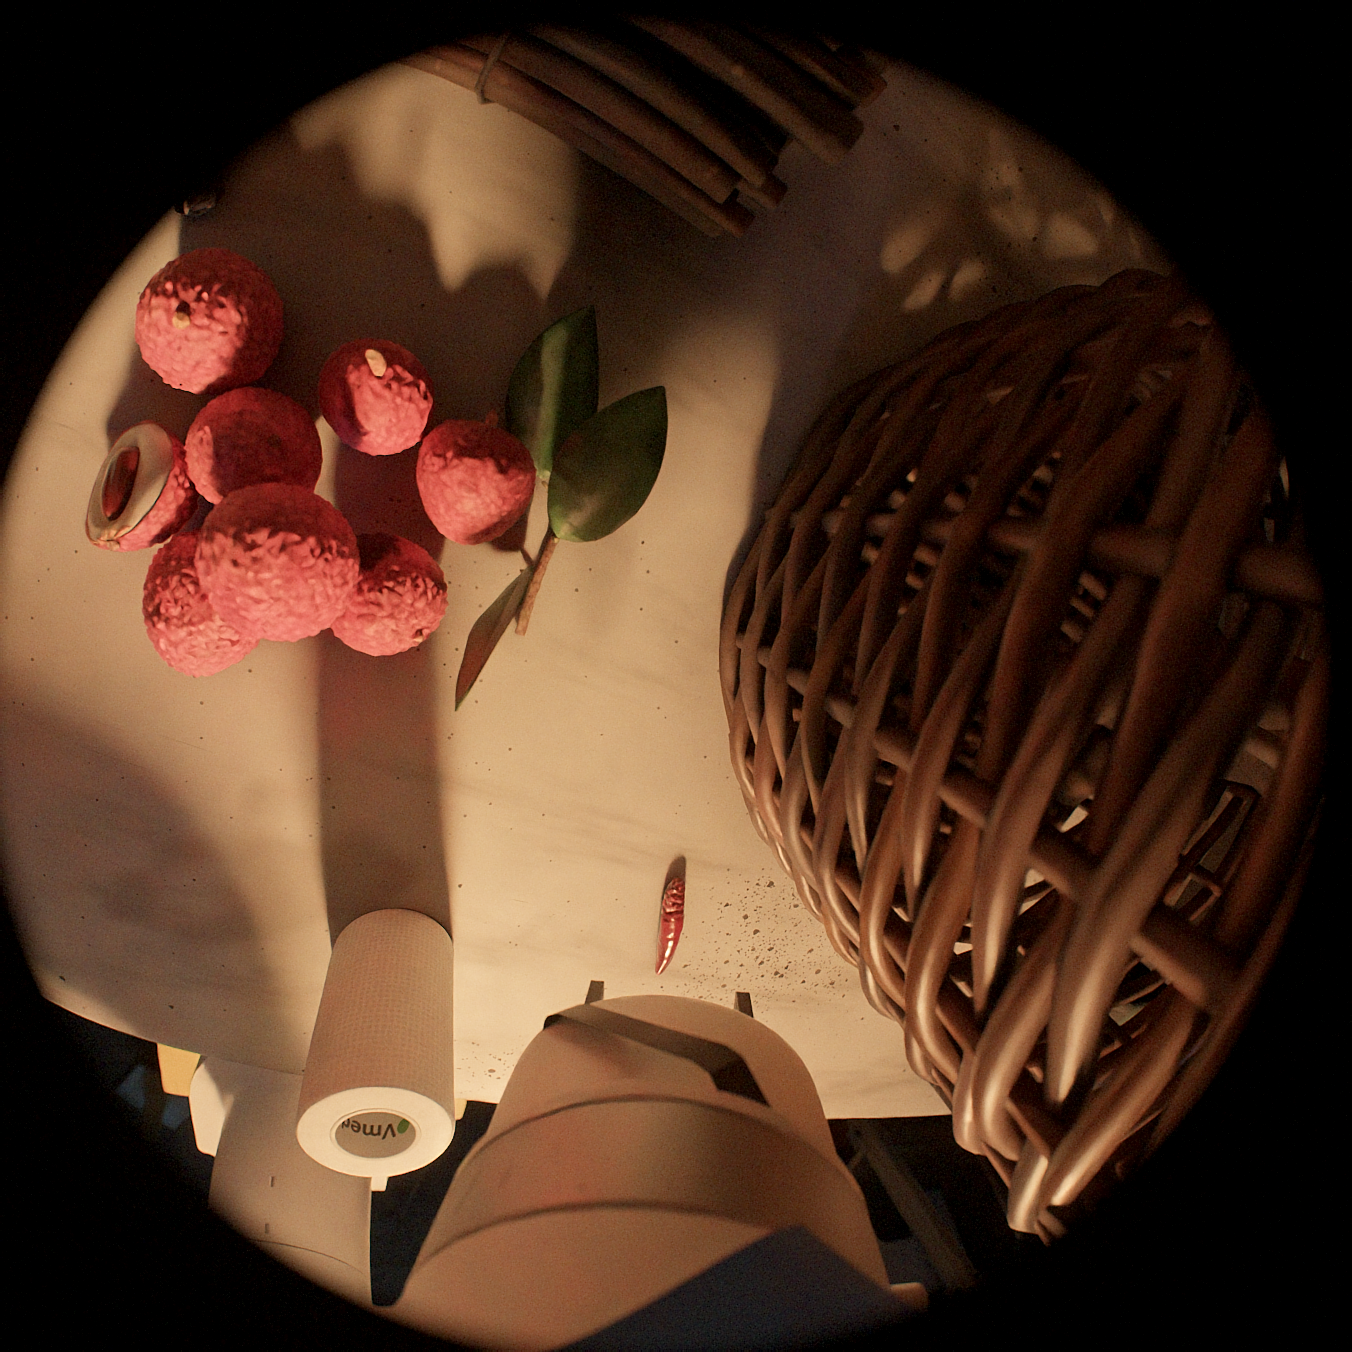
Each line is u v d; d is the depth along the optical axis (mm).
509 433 168
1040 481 217
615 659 202
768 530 181
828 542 202
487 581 182
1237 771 175
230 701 171
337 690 180
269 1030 212
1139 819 64
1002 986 91
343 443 145
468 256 151
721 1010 136
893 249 181
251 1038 211
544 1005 244
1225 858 223
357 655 178
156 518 128
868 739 120
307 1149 143
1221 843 284
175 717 168
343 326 148
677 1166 74
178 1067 340
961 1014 102
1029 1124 83
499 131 141
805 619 157
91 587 149
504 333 160
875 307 186
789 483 192
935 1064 121
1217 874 223
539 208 151
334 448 158
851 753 124
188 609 131
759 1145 81
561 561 186
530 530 180
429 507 151
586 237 157
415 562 151
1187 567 62
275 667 172
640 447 145
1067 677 79
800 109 90
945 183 177
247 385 146
